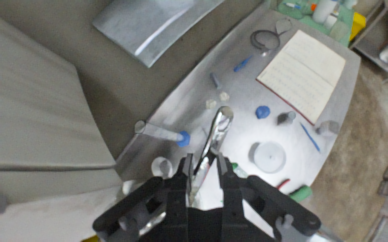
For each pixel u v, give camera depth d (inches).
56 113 2.83
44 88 2.93
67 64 5.84
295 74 16.88
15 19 2.52
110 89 10.48
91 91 9.02
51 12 3.86
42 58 3.75
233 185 3.26
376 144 32.40
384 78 37.14
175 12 3.43
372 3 25.31
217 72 20.55
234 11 16.51
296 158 14.20
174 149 18.43
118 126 13.90
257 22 22.14
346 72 15.09
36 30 3.71
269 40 20.23
